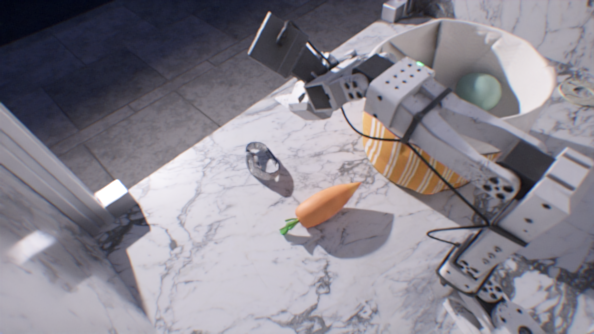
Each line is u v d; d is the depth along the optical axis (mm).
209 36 2434
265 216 508
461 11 757
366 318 412
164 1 2804
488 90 489
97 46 2442
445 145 246
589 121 582
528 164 231
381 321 409
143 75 2194
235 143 604
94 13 2749
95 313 275
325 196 473
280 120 633
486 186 245
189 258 475
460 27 507
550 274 431
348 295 430
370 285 436
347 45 768
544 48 687
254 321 418
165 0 2814
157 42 2427
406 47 529
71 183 433
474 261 302
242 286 446
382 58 290
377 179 537
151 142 1818
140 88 2112
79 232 447
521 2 667
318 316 417
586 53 643
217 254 476
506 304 343
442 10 786
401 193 518
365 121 509
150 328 399
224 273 458
